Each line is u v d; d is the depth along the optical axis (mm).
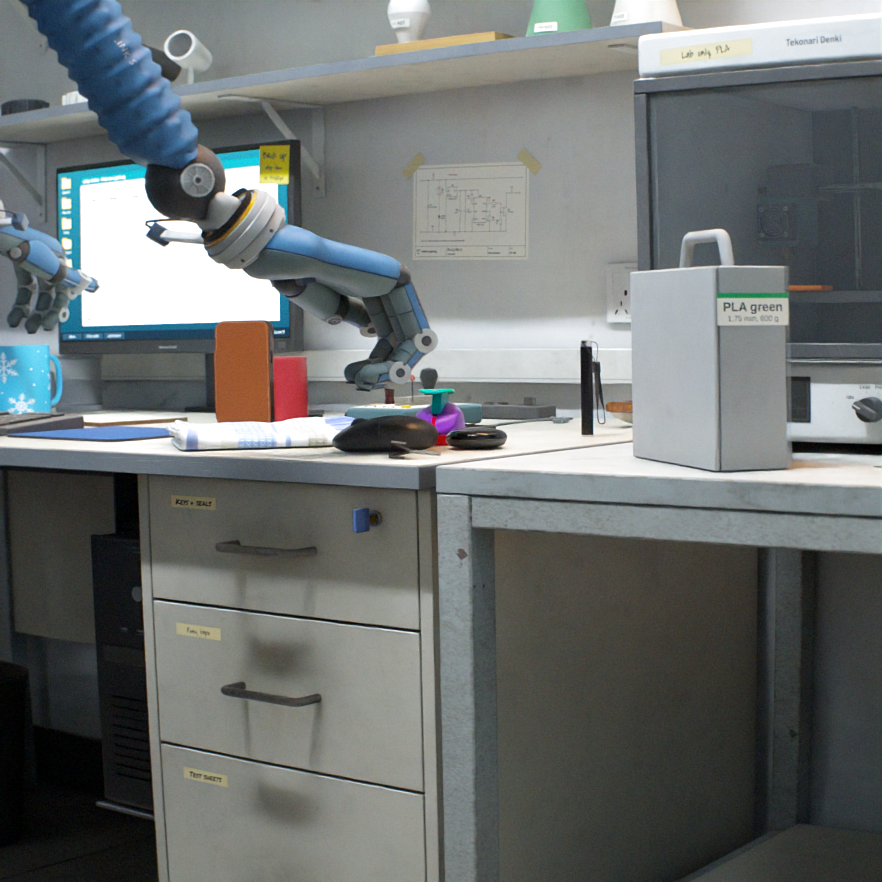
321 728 1848
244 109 2762
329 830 1853
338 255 1770
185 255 2712
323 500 1821
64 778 3231
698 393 1589
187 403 2964
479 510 1665
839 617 2272
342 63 2380
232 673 1921
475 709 1689
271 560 1872
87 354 2874
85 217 2848
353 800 1829
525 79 2483
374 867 1819
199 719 1960
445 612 1697
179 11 2915
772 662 2336
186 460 1896
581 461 1715
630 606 2039
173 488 1954
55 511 3080
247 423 2095
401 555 1764
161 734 2000
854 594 2256
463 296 2600
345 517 1804
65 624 3089
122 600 2162
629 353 2406
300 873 1885
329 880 1860
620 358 2415
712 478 1514
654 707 2093
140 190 2764
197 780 1970
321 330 2771
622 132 2414
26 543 3138
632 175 2410
